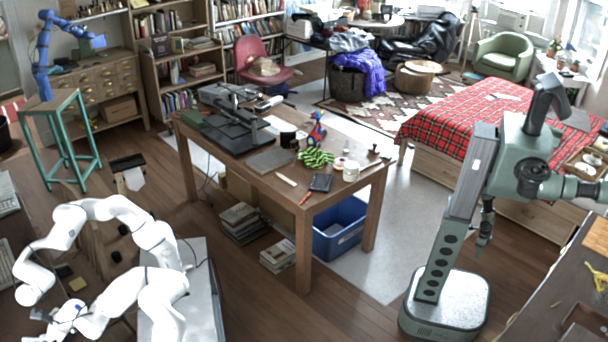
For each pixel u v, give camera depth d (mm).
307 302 2347
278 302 2341
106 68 3382
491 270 2550
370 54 4479
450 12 5114
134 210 1475
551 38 4920
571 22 4512
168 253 1540
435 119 3150
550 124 3134
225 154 2271
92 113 3782
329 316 2263
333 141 2411
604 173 2526
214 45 3832
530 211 2777
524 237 2809
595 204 2394
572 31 4560
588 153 2748
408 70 4821
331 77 4454
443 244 1792
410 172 3482
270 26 4581
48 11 2512
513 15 5098
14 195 1939
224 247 2709
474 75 5134
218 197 3154
